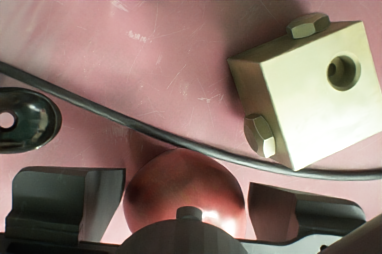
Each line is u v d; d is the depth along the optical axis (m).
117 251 0.192
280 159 0.307
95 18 0.301
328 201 0.215
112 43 0.306
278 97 0.284
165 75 0.317
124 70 0.310
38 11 0.292
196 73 0.322
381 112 0.303
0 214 0.304
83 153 0.312
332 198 0.218
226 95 0.330
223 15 0.321
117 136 0.315
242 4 0.323
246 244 0.204
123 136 0.316
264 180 0.347
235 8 0.322
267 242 0.206
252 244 0.204
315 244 0.204
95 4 0.300
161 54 0.314
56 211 0.217
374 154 0.366
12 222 0.210
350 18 0.344
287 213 0.226
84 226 0.224
